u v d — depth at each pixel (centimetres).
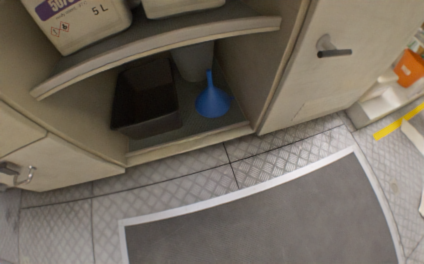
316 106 43.9
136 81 63.8
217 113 56.1
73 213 50.4
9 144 19.3
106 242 44.9
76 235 45.8
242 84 50.2
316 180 50.3
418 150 47.1
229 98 59.4
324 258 36.6
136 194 53.8
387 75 43.3
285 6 19.3
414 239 28.3
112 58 20.2
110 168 43.4
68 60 24.6
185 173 56.7
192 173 57.1
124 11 23.7
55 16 17.1
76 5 17.7
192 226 47.0
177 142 51.9
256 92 41.2
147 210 50.6
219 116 57.3
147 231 46.8
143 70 60.4
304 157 55.4
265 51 30.1
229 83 65.5
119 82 55.4
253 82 41.1
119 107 51.0
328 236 40.0
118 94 52.5
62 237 44.9
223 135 53.3
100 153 37.5
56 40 20.8
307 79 29.7
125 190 55.4
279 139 60.3
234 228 45.7
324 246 38.6
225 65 63.3
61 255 41.0
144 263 41.3
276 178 52.5
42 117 21.1
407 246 28.3
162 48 21.6
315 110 46.2
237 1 30.4
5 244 38.3
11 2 11.3
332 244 38.4
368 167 49.3
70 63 23.6
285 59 25.5
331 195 46.7
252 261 39.9
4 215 47.2
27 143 21.4
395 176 44.6
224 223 46.8
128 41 23.9
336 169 51.2
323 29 18.5
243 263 39.9
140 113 61.5
